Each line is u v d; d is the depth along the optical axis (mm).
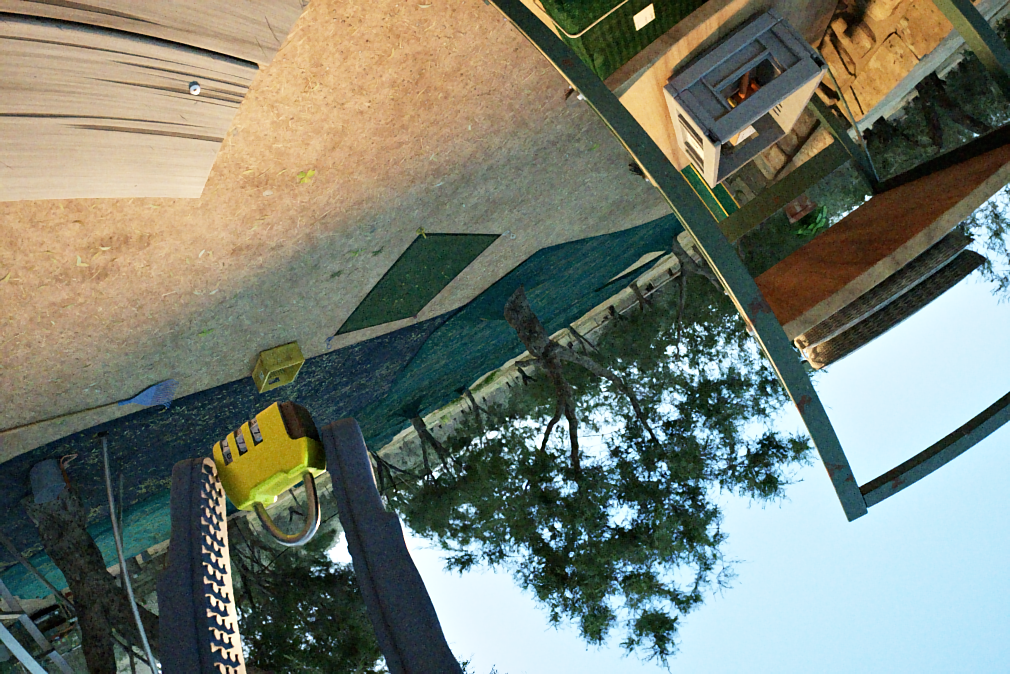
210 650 55
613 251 7367
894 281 406
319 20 837
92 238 869
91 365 1301
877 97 540
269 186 1301
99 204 806
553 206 3364
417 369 6793
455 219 2547
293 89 999
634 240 7592
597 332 41923
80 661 12718
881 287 421
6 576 2096
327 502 30476
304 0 169
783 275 664
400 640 66
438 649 66
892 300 415
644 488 5190
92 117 134
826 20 472
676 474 5440
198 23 139
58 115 115
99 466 2086
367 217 1925
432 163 1832
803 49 357
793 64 370
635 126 424
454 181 2106
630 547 3686
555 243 4536
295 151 1236
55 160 132
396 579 77
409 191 1942
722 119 426
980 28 197
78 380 1291
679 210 420
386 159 1603
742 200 2808
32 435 1239
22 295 757
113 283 1084
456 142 1782
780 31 364
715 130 433
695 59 434
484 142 1913
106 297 1104
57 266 819
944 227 282
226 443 100
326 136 1270
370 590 75
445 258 3055
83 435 1634
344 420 111
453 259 3174
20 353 887
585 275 8115
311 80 1009
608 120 436
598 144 2654
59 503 1701
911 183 521
